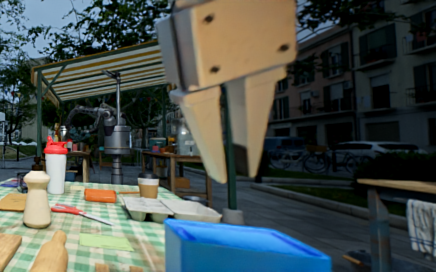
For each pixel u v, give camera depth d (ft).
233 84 0.660
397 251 6.476
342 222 8.957
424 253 3.002
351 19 22.498
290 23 0.517
